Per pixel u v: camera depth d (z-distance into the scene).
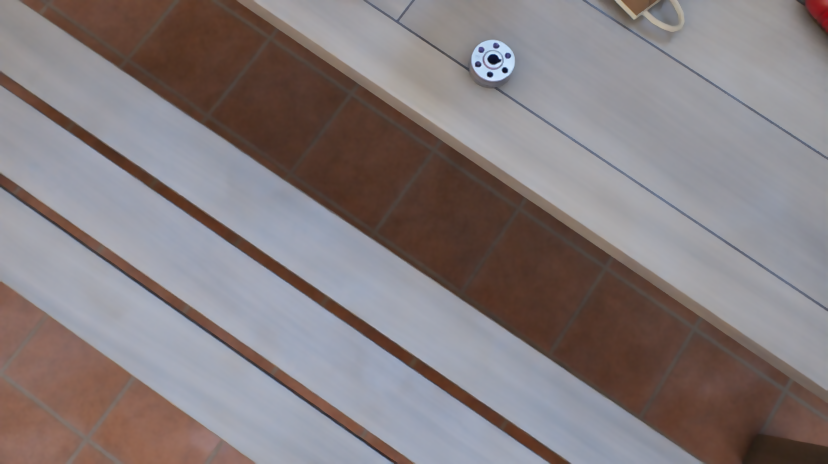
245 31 1.402
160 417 1.259
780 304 0.574
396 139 1.371
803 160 0.598
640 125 0.599
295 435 0.829
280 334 0.851
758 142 0.600
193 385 0.836
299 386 1.277
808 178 0.595
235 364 0.842
